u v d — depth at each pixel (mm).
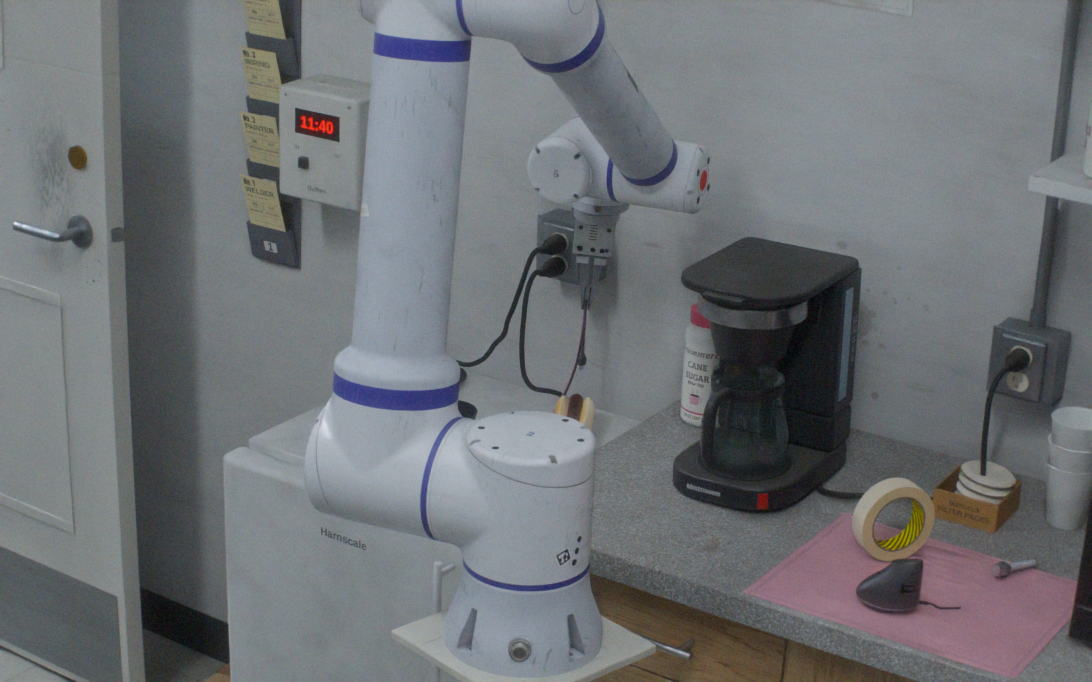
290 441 3212
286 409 3870
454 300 3559
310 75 3598
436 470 2464
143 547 4231
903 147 2991
